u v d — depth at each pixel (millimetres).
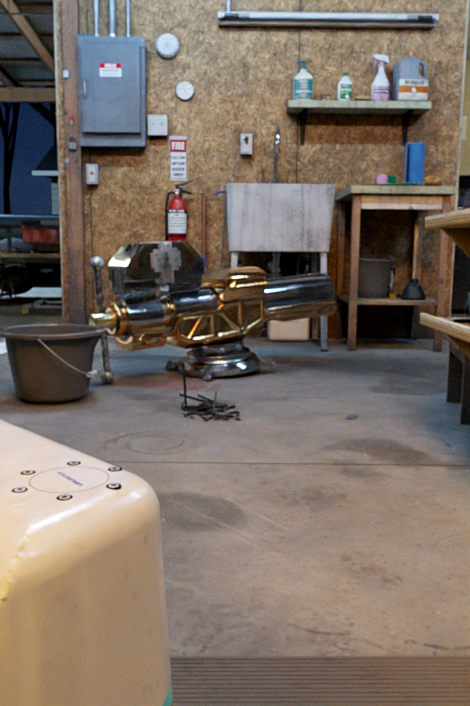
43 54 6386
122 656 344
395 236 3949
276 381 2654
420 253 3906
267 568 1076
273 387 2534
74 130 3821
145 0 3755
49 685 302
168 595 988
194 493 1408
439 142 3869
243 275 2732
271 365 2795
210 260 3971
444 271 3443
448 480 1506
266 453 1695
